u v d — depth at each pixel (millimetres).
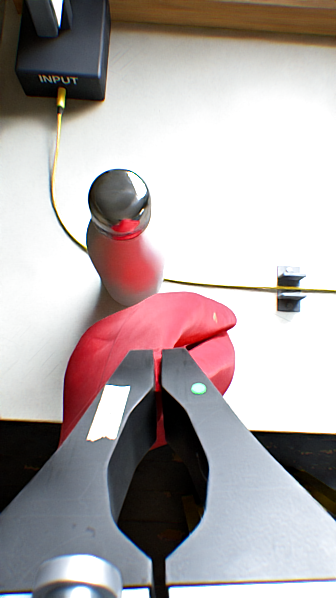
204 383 130
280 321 511
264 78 571
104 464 104
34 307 503
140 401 125
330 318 514
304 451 1198
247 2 540
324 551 84
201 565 82
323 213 539
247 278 520
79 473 102
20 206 526
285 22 566
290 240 531
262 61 576
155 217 320
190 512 1005
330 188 545
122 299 451
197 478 120
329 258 528
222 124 556
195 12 557
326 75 576
